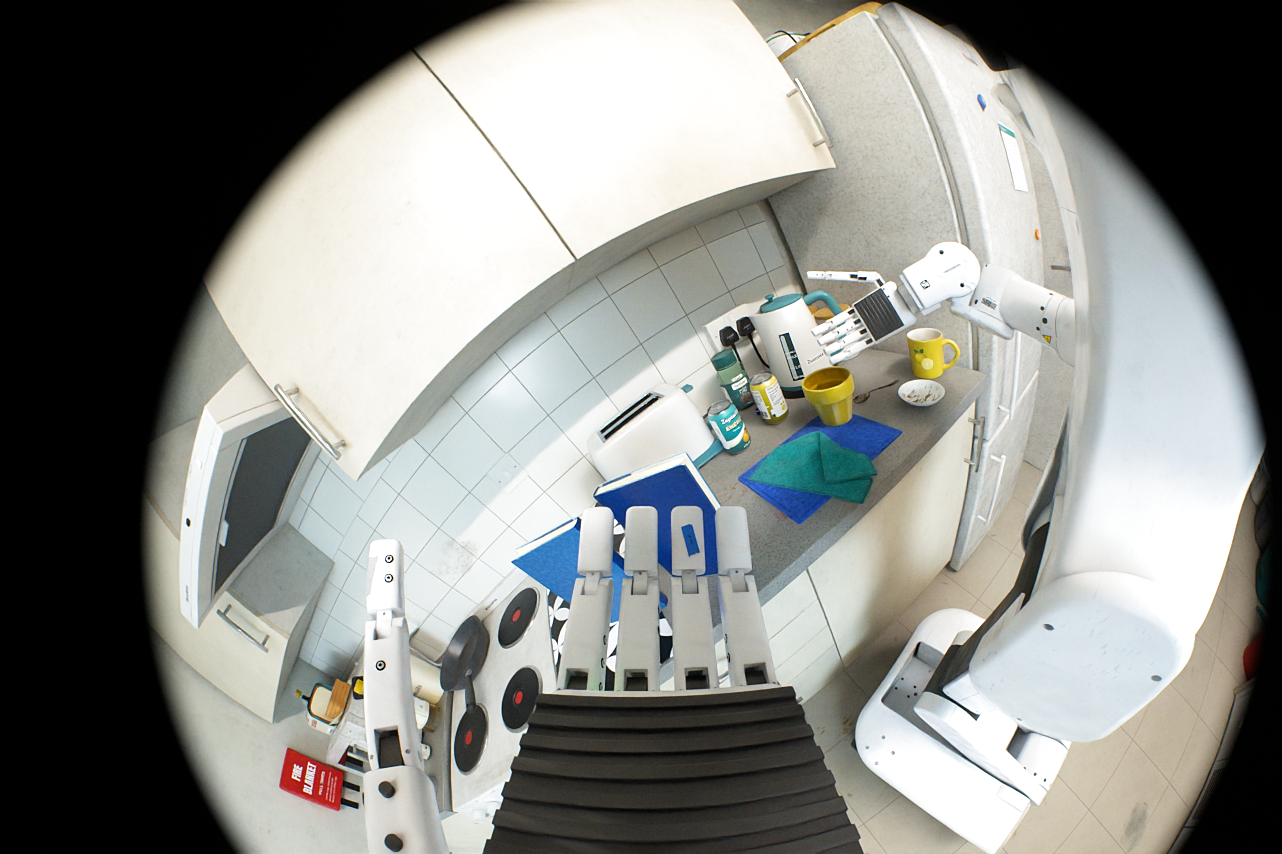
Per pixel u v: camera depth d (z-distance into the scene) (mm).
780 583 463
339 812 330
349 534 536
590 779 53
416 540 662
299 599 369
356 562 576
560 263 320
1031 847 355
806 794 51
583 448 787
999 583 949
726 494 621
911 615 1092
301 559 414
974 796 416
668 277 637
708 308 725
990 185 199
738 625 111
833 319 437
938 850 535
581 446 781
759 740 65
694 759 61
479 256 260
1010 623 146
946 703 434
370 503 545
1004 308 241
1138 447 52
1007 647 150
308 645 535
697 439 674
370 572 72
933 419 478
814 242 595
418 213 173
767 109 239
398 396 299
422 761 53
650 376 766
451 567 752
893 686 804
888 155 264
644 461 643
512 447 694
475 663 671
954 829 396
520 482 747
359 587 606
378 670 58
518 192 228
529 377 629
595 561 122
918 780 513
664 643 467
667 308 683
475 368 534
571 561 412
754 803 50
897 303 359
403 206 152
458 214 206
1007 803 358
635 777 54
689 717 71
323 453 414
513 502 765
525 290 320
